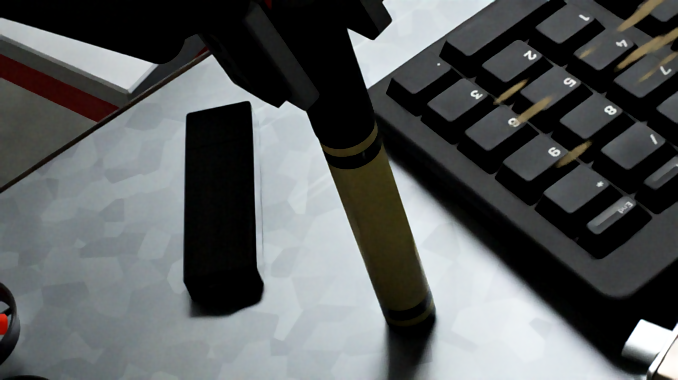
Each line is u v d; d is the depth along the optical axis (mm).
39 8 371
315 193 557
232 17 404
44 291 557
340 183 459
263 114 588
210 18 400
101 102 758
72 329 543
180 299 540
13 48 777
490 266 518
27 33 774
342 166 452
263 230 552
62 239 572
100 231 570
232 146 565
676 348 445
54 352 538
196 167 563
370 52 596
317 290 529
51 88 785
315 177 562
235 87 601
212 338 526
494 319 504
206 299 537
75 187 587
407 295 492
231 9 401
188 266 534
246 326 526
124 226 568
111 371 527
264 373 512
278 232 549
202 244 539
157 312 539
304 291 530
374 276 488
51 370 533
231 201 548
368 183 457
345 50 426
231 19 404
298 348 515
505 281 512
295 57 422
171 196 572
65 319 546
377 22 435
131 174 585
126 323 539
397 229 474
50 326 546
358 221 469
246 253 531
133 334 535
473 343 500
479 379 490
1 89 1883
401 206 473
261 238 545
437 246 529
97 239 567
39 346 541
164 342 530
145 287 547
